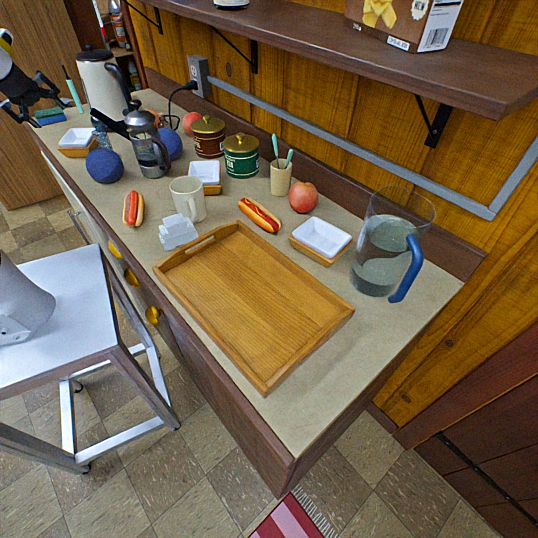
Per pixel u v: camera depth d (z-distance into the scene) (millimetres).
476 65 403
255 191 896
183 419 1332
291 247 748
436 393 967
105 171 867
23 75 766
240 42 864
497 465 923
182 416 1340
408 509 1139
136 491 1165
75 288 843
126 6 1229
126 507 1133
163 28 1121
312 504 1145
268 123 942
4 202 2176
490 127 522
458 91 350
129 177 936
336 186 828
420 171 655
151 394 985
